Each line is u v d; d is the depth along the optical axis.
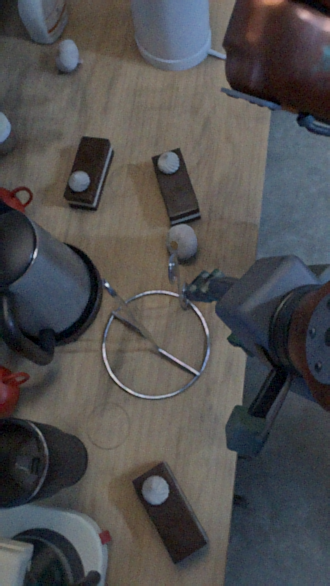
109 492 0.754
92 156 0.880
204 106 0.917
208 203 0.861
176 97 0.933
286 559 1.481
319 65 0.334
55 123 0.965
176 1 0.803
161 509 0.696
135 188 0.894
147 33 0.890
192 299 0.510
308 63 0.332
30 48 1.030
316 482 1.525
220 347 0.787
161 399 0.780
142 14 0.855
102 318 0.835
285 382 0.347
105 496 0.754
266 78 0.333
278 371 0.343
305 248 1.738
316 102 0.349
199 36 0.890
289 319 0.308
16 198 0.864
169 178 0.841
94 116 0.954
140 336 0.815
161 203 0.876
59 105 0.976
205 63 0.944
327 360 0.248
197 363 0.786
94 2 1.034
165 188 0.837
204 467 0.740
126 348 0.813
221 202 0.857
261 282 0.337
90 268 0.846
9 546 0.482
